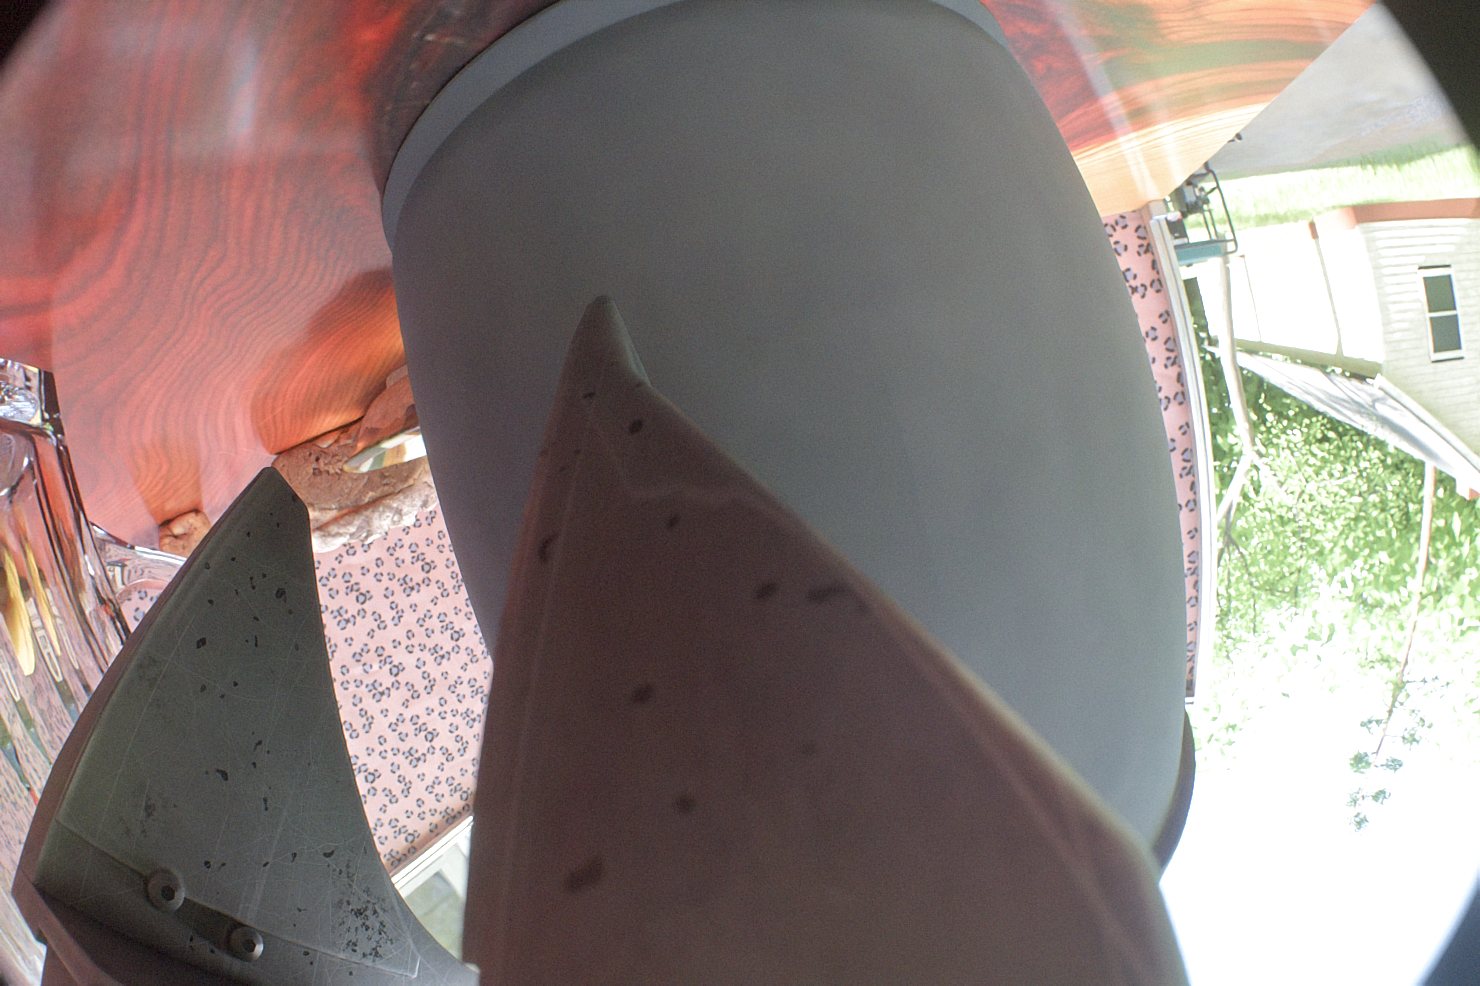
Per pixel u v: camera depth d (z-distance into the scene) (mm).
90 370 104
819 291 81
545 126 84
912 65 78
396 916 72
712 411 87
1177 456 476
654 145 80
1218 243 2354
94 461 165
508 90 86
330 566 697
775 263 81
